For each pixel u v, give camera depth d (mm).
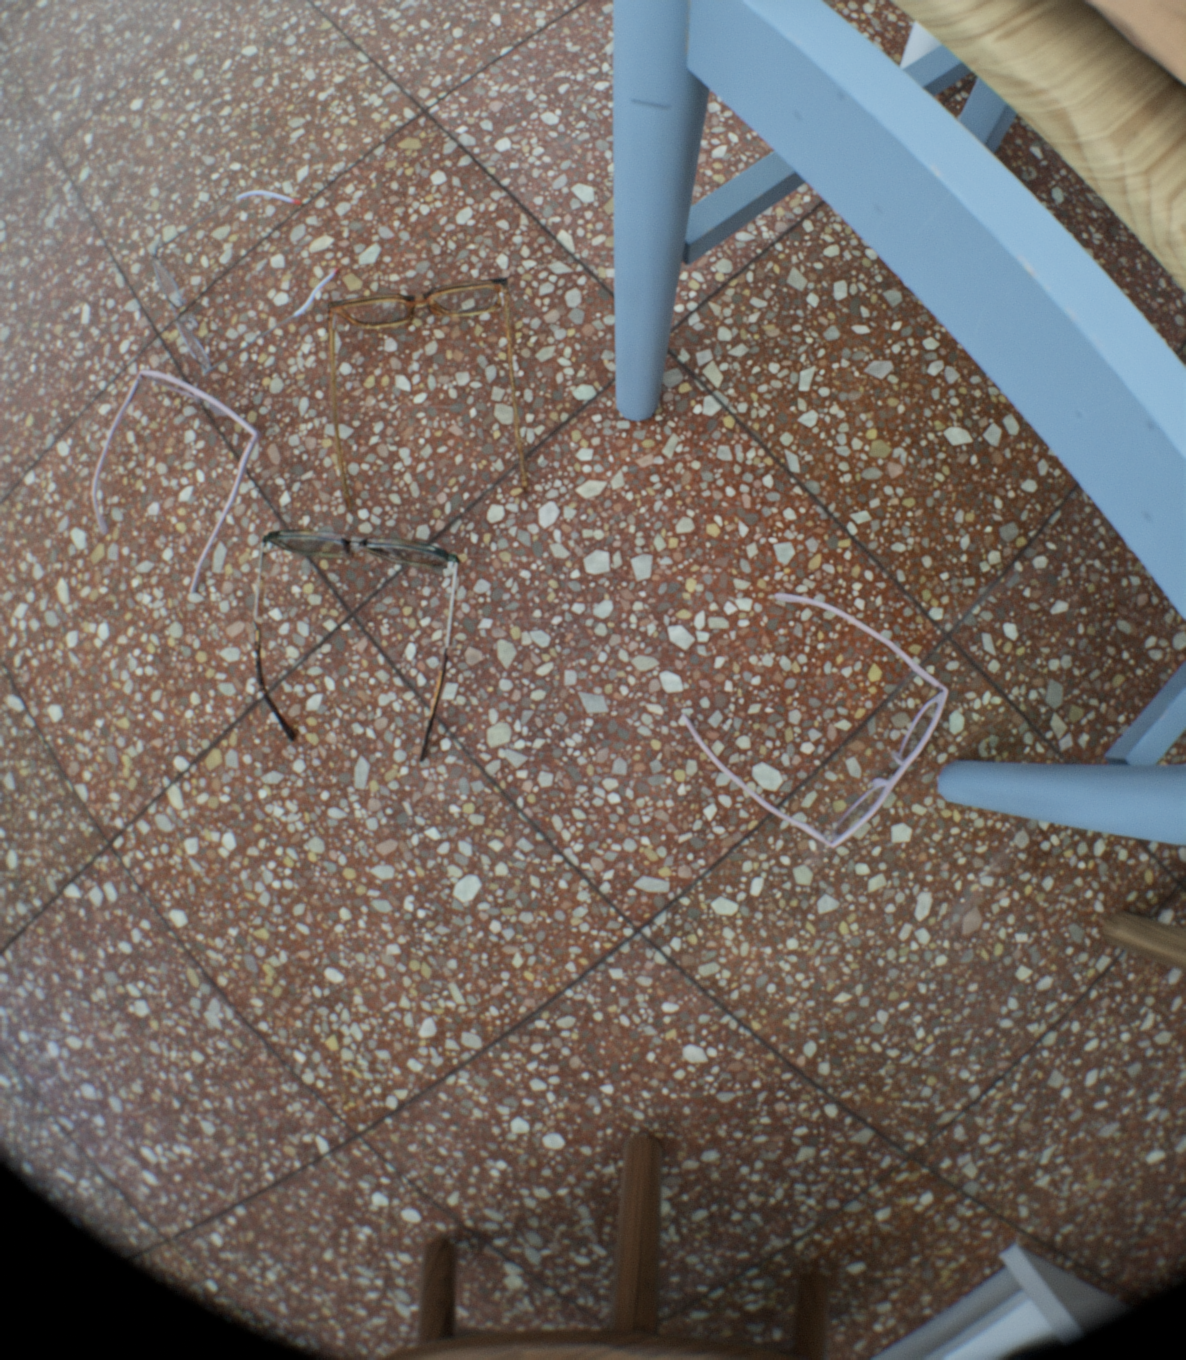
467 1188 479
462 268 685
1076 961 540
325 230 694
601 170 712
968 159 220
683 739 591
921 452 650
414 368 661
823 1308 394
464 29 756
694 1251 465
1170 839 302
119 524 621
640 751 588
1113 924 536
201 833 556
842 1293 448
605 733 591
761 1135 502
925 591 622
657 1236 378
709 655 607
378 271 684
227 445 641
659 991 538
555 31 755
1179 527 218
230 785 569
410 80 739
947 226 230
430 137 720
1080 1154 484
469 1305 437
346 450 642
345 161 714
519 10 763
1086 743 590
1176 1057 508
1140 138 202
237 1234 441
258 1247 439
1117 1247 445
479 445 646
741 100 276
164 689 586
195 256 688
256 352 663
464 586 617
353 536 625
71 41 768
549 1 766
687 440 650
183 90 740
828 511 637
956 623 615
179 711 582
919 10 222
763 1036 528
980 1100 507
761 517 635
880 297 685
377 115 727
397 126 724
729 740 591
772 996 537
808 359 669
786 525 634
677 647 608
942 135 222
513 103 731
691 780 583
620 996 536
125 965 517
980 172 219
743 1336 432
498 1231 467
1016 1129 496
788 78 245
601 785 580
